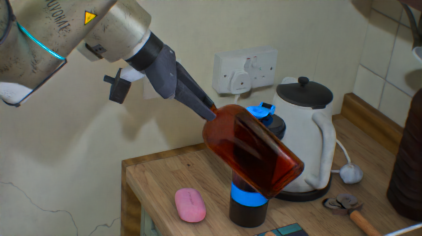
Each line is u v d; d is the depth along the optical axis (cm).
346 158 151.6
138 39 95.3
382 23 155.0
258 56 143.5
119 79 101.3
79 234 148.5
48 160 134.7
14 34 76.1
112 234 153.4
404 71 151.3
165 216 127.5
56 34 82.5
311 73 159.0
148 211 133.2
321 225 129.0
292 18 147.6
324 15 151.8
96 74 130.2
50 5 81.3
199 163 144.8
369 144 158.1
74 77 128.2
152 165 142.6
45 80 86.7
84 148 137.6
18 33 80.2
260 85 148.0
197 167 143.3
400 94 153.8
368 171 147.5
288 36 149.7
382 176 146.2
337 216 132.0
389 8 152.1
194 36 137.1
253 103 154.6
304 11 148.3
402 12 148.6
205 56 141.1
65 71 126.6
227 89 143.9
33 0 81.8
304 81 130.9
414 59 147.8
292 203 134.6
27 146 130.7
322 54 157.7
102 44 95.1
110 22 93.2
